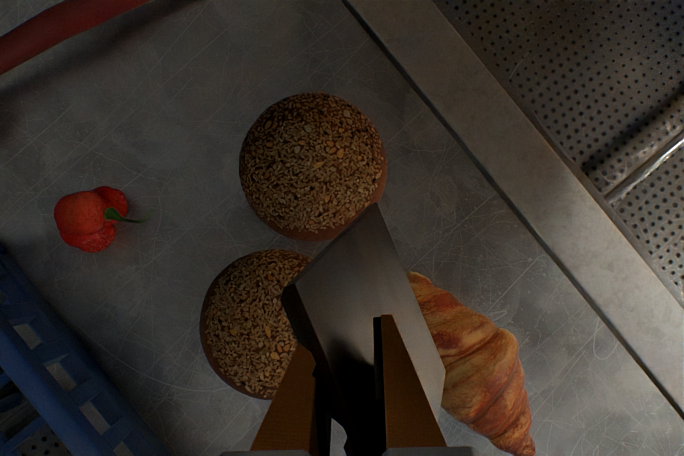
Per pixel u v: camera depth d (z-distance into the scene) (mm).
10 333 380
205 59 485
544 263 491
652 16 612
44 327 444
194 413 472
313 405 154
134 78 482
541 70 604
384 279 238
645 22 612
